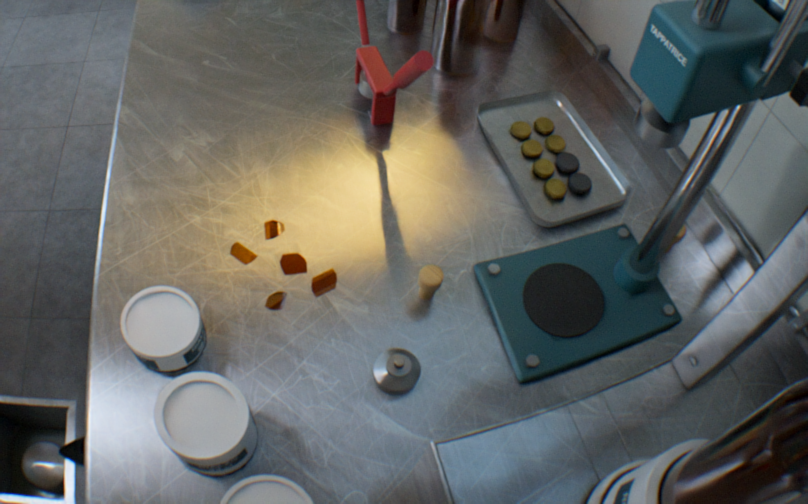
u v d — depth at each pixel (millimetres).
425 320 529
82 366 1195
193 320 481
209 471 366
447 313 536
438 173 705
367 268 585
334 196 671
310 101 816
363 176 699
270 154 726
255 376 471
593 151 729
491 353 493
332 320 529
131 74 850
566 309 515
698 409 325
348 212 651
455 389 461
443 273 536
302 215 645
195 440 355
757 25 331
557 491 289
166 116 776
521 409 438
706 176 431
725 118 402
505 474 306
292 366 483
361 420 436
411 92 838
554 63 901
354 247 608
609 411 340
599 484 282
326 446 413
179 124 765
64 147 1860
